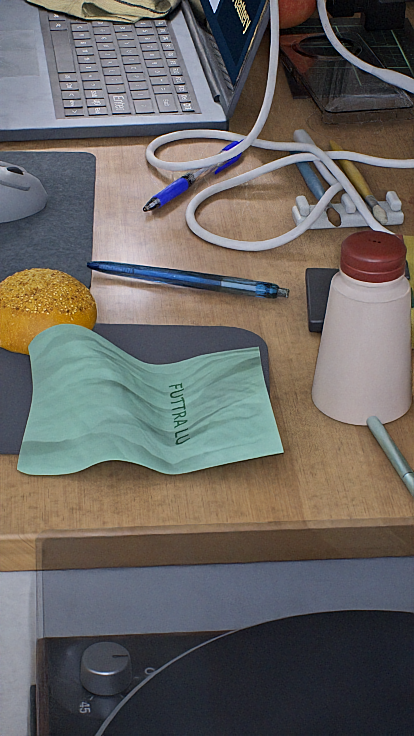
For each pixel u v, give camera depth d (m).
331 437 1.022
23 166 1.317
